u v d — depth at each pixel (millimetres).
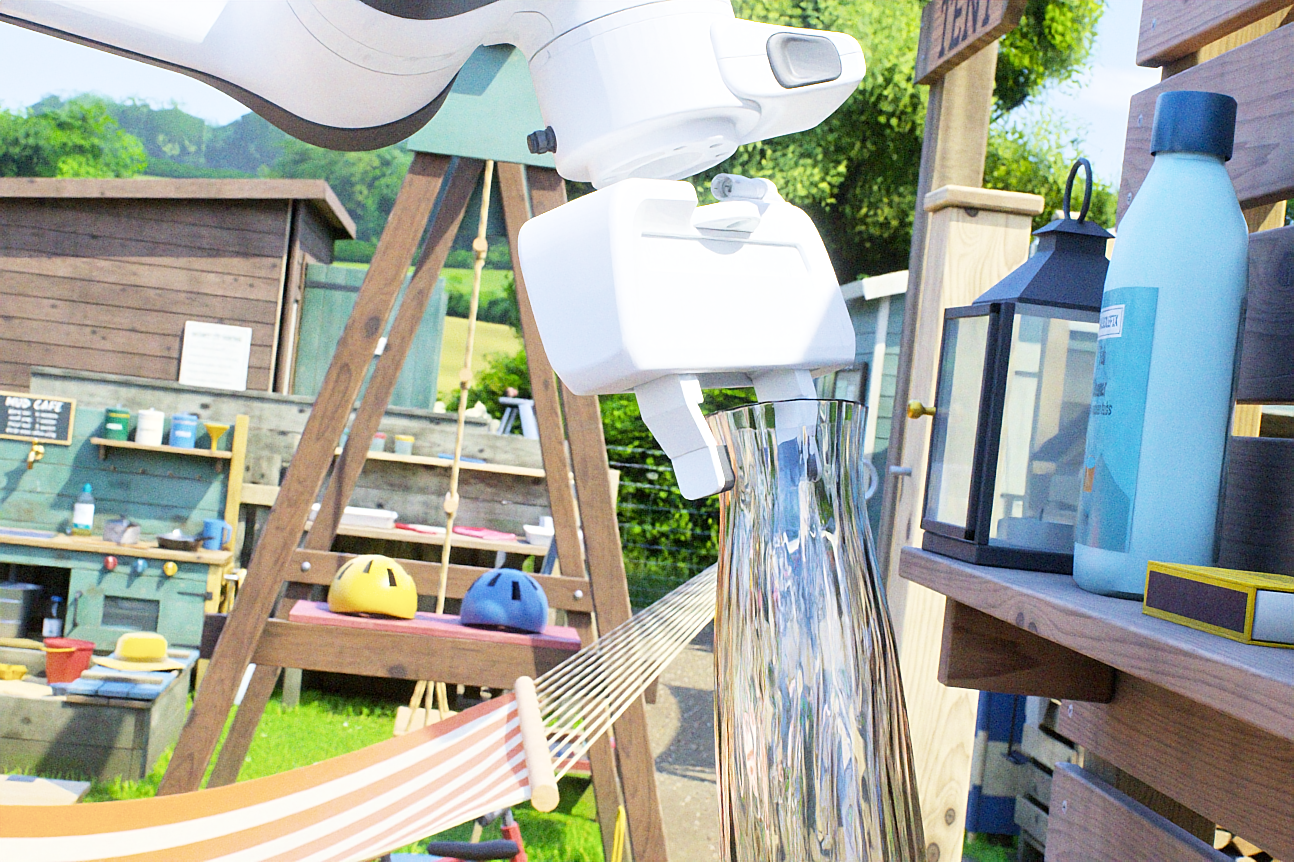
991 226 2522
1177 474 1040
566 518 6030
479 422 9092
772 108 882
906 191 20909
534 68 872
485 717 2816
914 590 2519
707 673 11341
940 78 2919
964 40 2684
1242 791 1084
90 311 11465
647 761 4187
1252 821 1067
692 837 6858
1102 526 1056
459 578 5984
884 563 2919
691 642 12821
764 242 900
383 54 841
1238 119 1200
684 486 828
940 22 2846
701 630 13623
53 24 880
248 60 903
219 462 8757
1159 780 1206
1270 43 1165
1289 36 1138
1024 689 1295
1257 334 1132
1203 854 1132
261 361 11544
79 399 8947
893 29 18097
